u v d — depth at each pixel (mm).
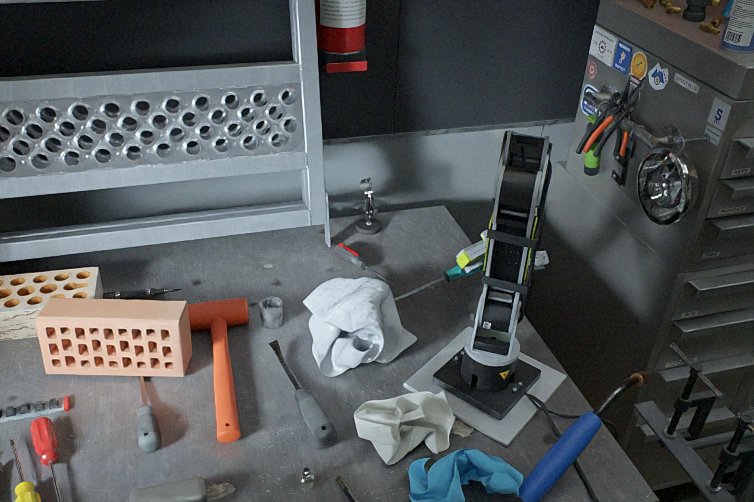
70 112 1382
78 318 1211
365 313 1263
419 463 1121
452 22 1752
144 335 1224
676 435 1252
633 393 1775
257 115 1487
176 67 1475
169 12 1554
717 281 1584
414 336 1363
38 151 1390
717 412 1884
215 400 1204
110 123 1411
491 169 2025
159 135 1445
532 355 1362
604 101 1653
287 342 1364
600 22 1712
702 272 1577
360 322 1256
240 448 1149
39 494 1062
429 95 1842
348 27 1545
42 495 1061
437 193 2017
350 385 1276
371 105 1811
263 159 1517
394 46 1743
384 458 1124
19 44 1504
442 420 1164
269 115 1566
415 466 1116
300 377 1288
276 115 1569
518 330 1421
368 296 1282
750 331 1748
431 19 1732
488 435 1187
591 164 1726
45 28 1501
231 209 1599
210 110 1457
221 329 1336
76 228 1503
